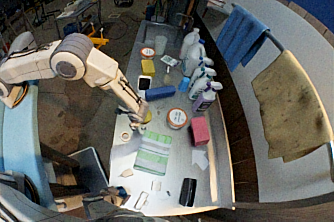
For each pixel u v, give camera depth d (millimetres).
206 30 1373
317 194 140
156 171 638
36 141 268
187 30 1522
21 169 194
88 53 238
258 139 473
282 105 274
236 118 862
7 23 1140
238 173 751
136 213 161
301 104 213
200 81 801
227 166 648
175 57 1149
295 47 272
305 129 196
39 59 188
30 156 223
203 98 756
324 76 173
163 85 952
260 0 373
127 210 173
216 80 1170
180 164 705
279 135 277
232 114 912
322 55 163
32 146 240
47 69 218
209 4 615
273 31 361
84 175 1096
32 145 241
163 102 881
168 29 1552
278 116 289
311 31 178
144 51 1030
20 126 246
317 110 160
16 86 269
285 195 266
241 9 408
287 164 303
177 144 760
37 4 3272
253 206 390
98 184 1092
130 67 980
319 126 152
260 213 461
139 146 697
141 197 580
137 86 903
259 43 380
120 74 320
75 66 219
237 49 481
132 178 619
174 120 773
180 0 1715
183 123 776
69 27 2107
